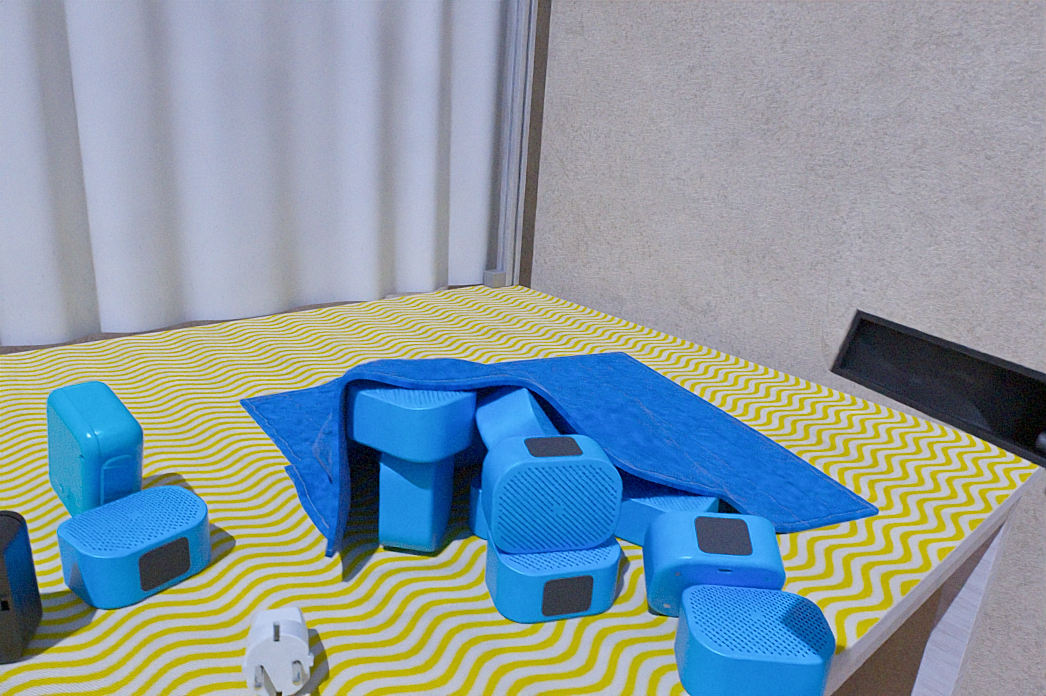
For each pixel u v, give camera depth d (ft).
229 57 3.116
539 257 4.492
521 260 4.609
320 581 1.689
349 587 1.677
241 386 2.707
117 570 1.520
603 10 3.849
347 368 2.952
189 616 1.548
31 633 1.418
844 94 3.057
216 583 1.655
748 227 3.472
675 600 1.613
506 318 3.756
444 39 3.797
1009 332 2.773
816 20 3.086
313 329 3.378
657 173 3.783
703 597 1.509
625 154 3.906
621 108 3.874
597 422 1.973
